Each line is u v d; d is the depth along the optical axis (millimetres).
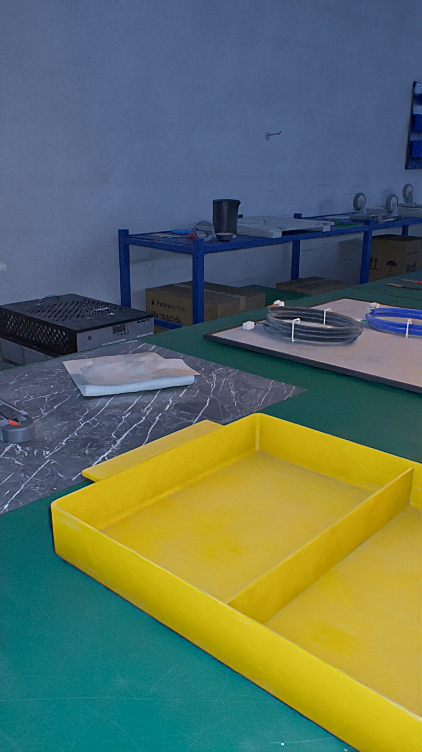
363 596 465
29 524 559
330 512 574
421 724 314
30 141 2970
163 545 524
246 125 3948
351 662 404
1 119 2850
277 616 444
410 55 5076
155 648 420
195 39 3522
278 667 372
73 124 3108
